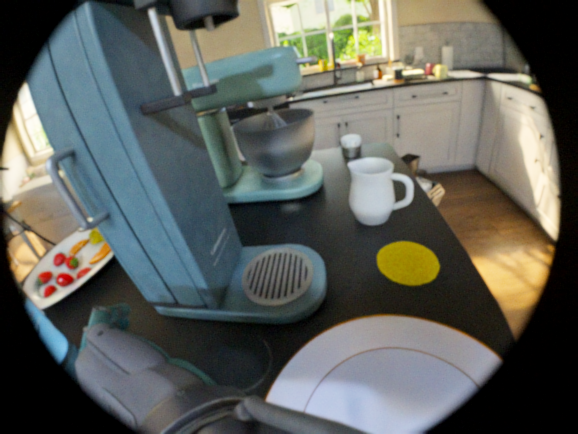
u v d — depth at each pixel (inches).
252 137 21.09
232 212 23.97
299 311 12.15
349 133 86.43
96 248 22.25
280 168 22.77
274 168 22.77
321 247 17.30
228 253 14.89
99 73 7.25
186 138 11.59
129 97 8.13
